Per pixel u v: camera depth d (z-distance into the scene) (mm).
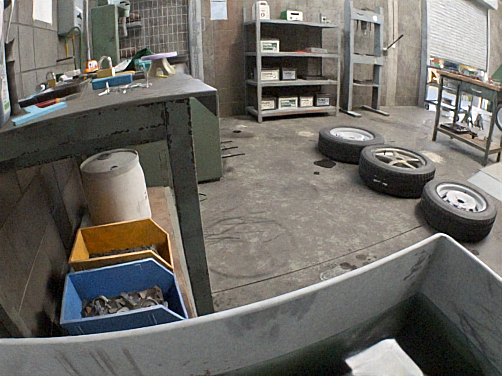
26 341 272
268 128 3461
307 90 4254
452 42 4694
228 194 2041
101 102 388
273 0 3496
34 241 830
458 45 4789
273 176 2279
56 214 1116
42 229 926
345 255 1428
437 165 2439
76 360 307
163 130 681
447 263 460
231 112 4030
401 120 3961
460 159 2590
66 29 1221
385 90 4722
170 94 385
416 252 451
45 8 966
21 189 790
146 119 417
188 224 512
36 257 817
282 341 420
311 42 3939
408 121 3932
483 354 348
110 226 1026
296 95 3932
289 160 2560
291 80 3704
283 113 3722
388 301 491
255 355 415
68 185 1369
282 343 423
